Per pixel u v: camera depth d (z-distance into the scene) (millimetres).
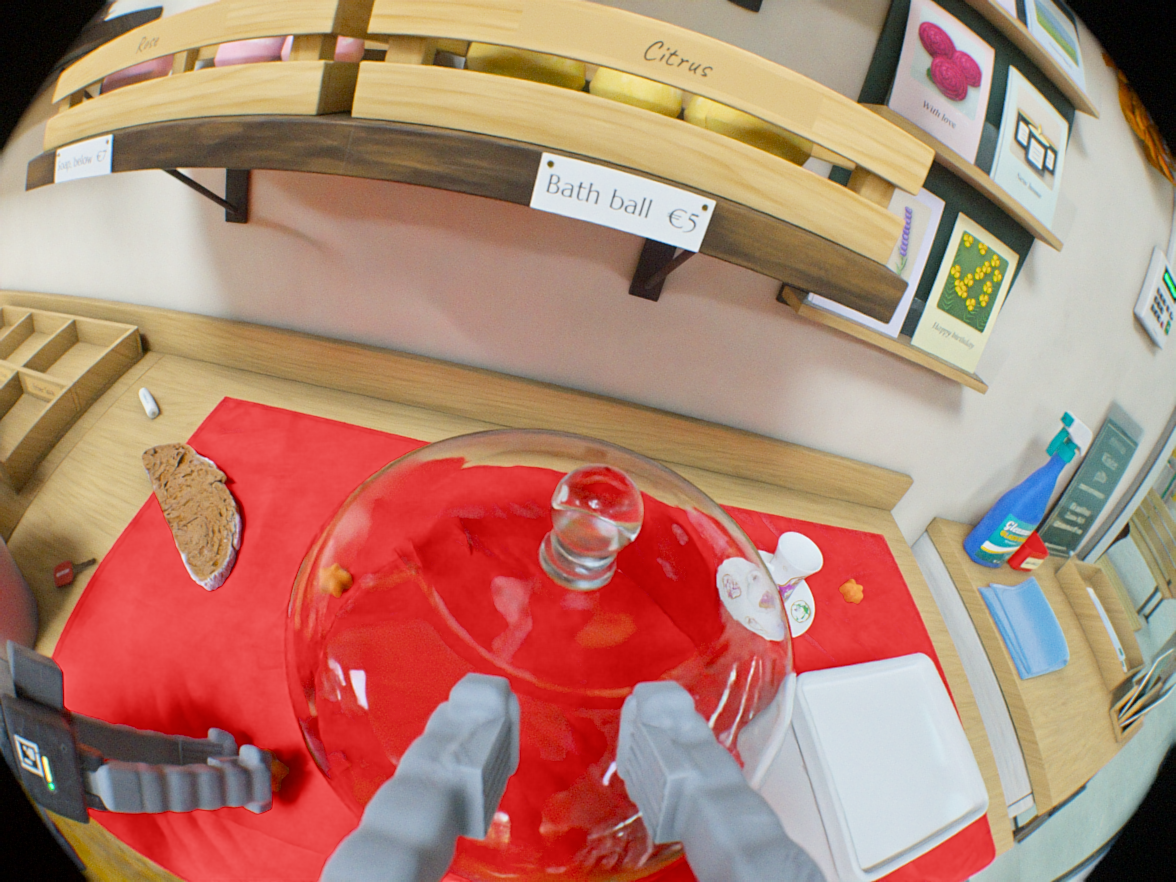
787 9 302
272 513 381
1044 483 521
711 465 599
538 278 477
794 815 253
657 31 173
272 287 473
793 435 589
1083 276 414
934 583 651
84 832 423
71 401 355
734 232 220
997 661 484
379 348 517
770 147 230
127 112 163
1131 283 397
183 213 406
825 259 225
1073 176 336
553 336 516
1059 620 555
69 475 322
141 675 239
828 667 414
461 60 344
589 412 555
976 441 588
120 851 472
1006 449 596
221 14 142
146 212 395
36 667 105
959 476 629
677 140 207
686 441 578
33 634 197
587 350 526
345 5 163
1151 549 2376
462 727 121
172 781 139
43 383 341
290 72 175
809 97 187
